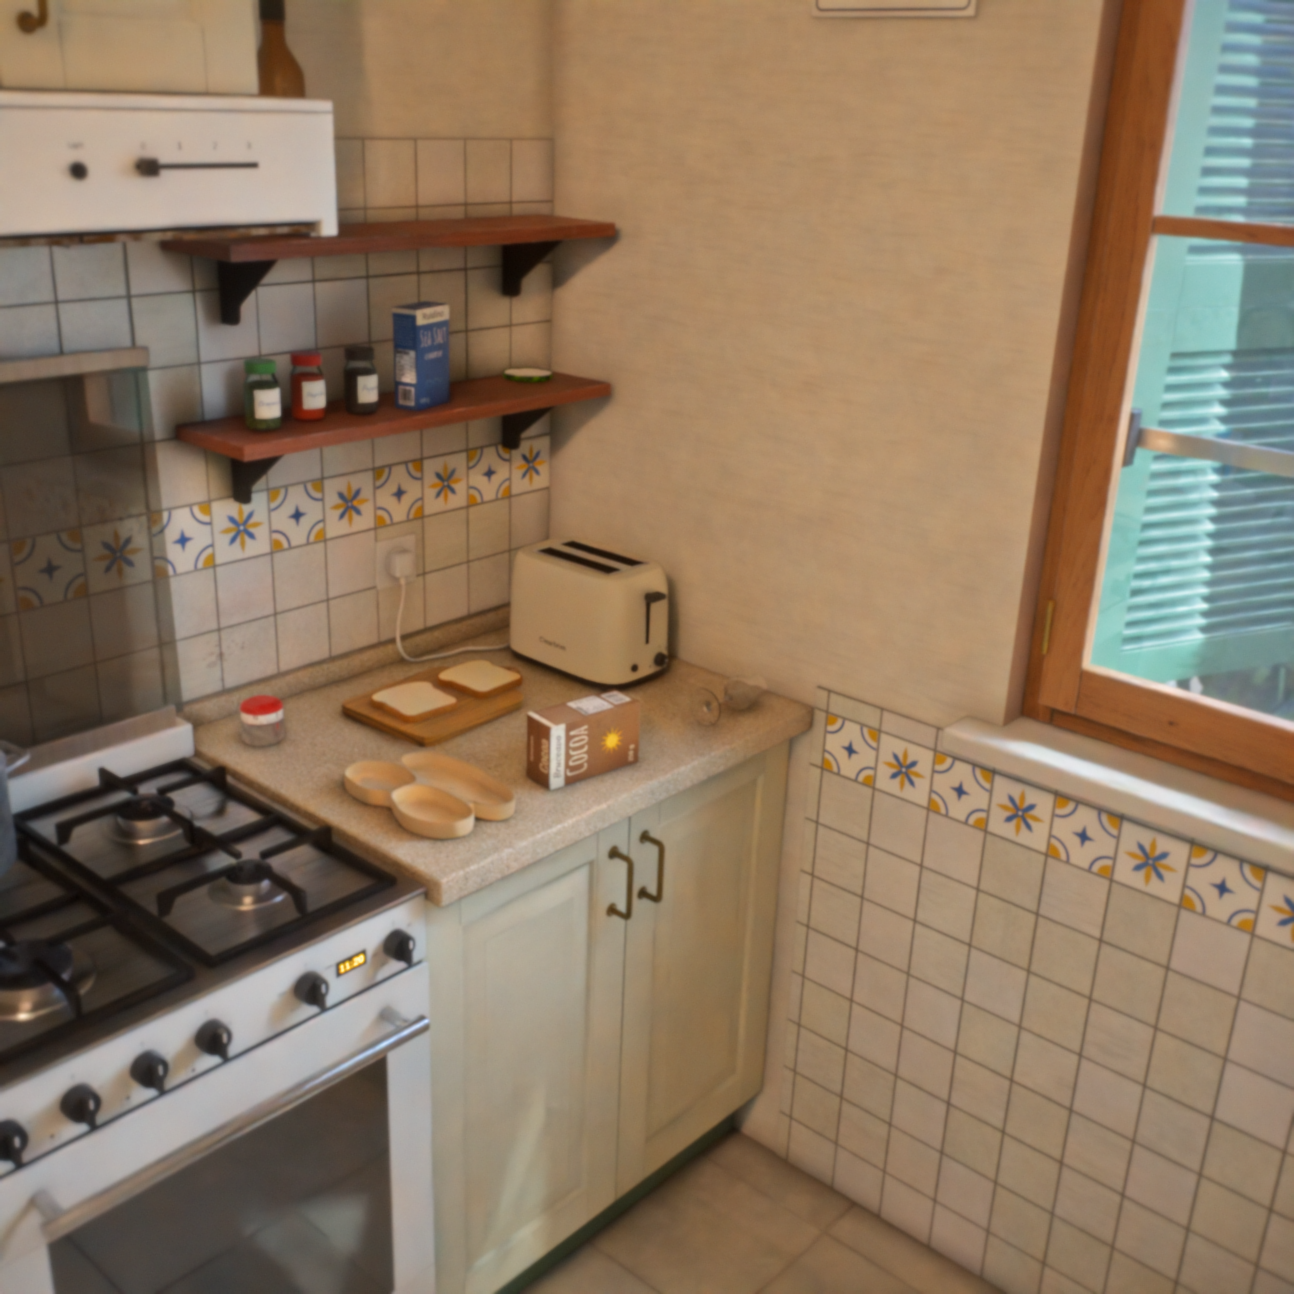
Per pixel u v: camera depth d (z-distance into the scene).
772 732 2.264
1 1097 1.425
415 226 2.148
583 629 2.345
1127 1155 2.142
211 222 1.484
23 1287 1.499
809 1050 2.533
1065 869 2.093
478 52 2.258
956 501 2.072
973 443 2.030
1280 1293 2.028
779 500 2.286
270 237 1.929
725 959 2.423
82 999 1.555
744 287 2.229
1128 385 1.887
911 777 2.237
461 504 2.478
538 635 2.421
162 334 1.978
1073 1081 2.175
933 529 2.109
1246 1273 2.057
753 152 2.157
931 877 2.260
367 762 2.031
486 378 2.426
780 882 2.490
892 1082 2.421
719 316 2.276
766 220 2.171
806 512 2.256
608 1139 2.299
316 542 2.273
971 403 2.017
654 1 2.210
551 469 2.618
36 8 1.430
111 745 2.018
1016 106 1.868
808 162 2.098
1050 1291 2.304
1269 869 1.888
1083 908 2.088
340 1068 1.681
